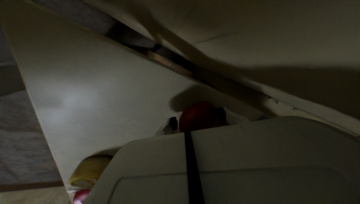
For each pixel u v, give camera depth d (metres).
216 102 0.170
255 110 0.216
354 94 0.051
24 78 0.090
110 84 0.111
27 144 1.065
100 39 0.086
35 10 0.069
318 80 0.056
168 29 0.130
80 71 0.097
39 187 1.491
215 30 0.064
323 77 0.051
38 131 1.004
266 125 0.071
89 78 0.102
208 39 0.086
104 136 0.156
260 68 0.087
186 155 0.062
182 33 0.112
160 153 0.076
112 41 0.092
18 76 0.341
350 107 0.068
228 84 0.391
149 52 0.491
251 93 0.291
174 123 0.128
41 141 1.084
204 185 0.051
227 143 0.067
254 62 0.081
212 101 0.166
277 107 0.223
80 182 0.148
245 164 0.053
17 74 0.339
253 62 0.083
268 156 0.053
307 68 0.051
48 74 0.092
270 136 0.062
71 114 0.121
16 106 0.821
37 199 1.406
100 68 0.099
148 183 0.061
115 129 0.153
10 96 0.770
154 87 0.126
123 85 0.115
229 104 0.182
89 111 0.124
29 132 0.987
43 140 1.082
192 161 0.056
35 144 1.089
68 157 0.166
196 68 0.773
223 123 0.195
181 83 0.131
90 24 0.638
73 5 0.575
